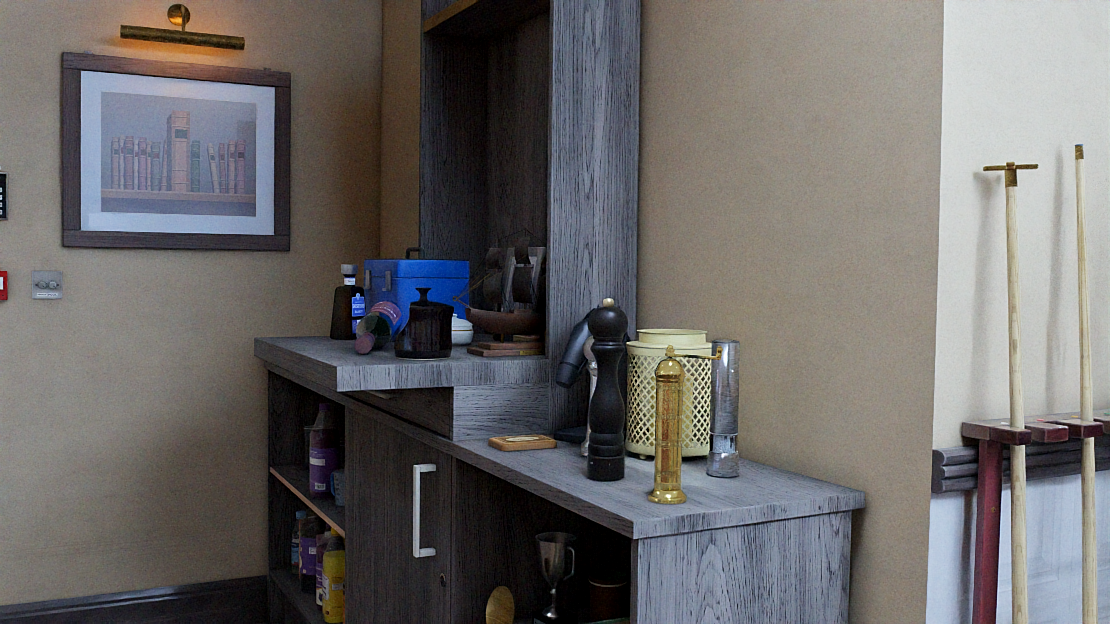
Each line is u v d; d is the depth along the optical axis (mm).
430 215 2622
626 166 2028
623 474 1556
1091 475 1439
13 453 3076
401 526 2167
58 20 3078
